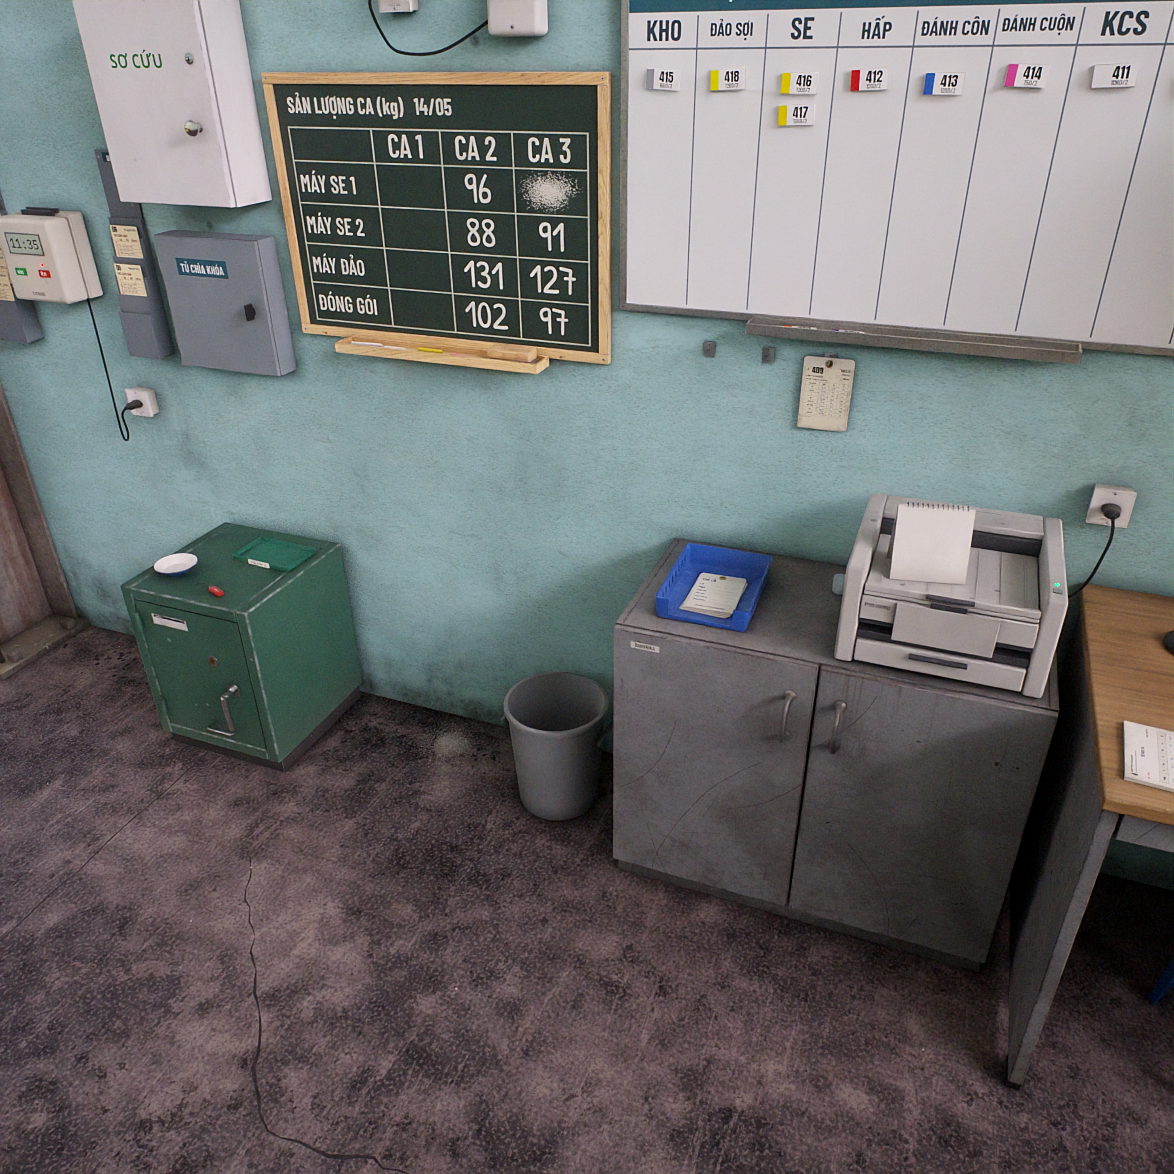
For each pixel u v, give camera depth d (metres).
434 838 2.352
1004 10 1.524
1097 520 1.822
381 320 2.229
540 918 2.134
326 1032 1.892
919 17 1.569
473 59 1.882
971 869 1.843
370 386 2.346
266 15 1.996
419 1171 1.656
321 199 2.137
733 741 1.911
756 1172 1.649
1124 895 2.174
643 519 2.238
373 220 2.114
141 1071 1.824
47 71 2.260
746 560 2.057
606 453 2.191
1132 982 1.974
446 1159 1.674
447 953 2.054
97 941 2.091
